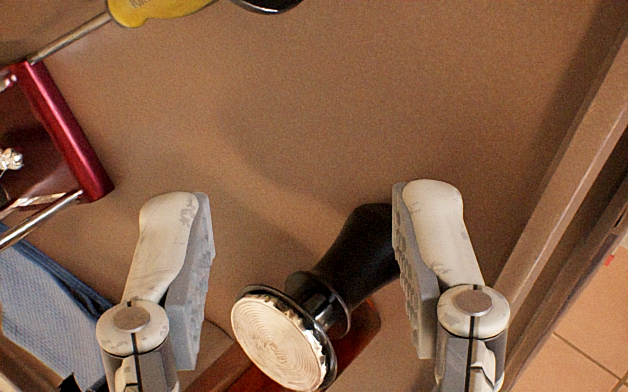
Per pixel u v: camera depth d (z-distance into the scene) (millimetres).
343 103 458
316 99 469
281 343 424
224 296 633
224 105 518
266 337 429
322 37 442
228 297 630
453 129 423
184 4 442
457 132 422
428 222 175
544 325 927
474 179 431
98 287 751
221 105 520
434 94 418
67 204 633
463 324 151
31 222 615
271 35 464
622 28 344
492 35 382
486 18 379
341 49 439
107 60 566
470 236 453
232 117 519
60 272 768
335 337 450
